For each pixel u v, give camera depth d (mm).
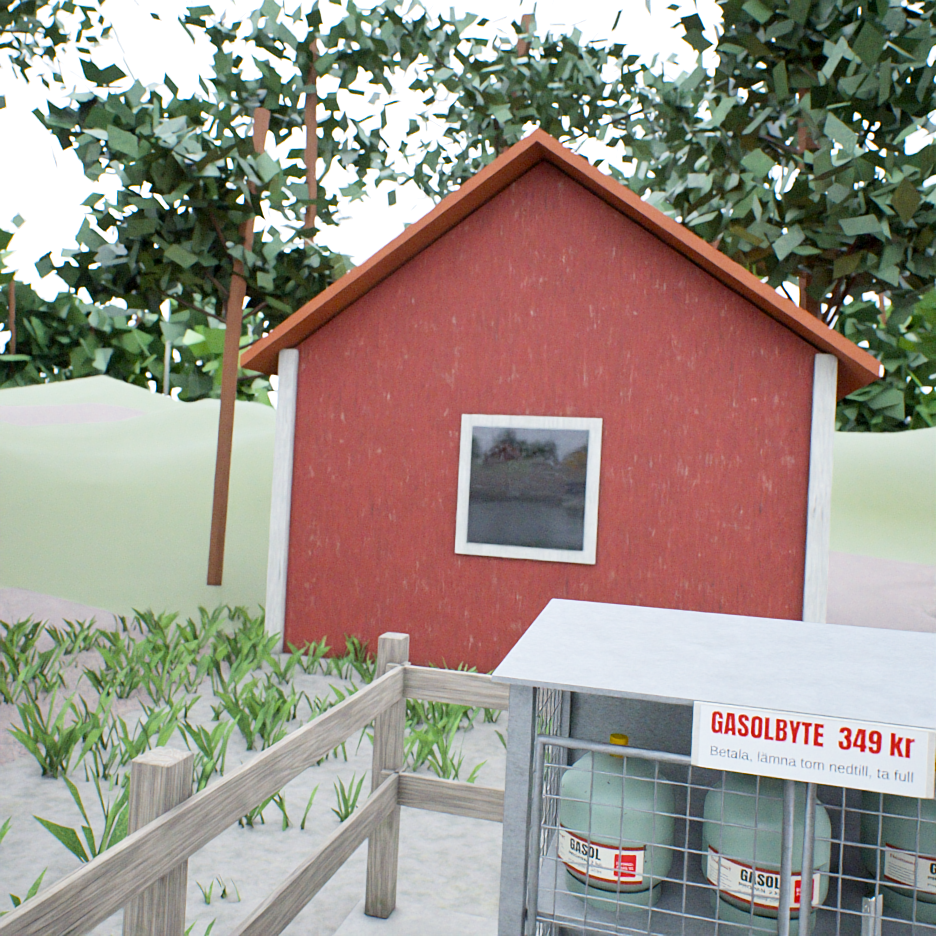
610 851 1325
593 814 1339
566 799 1300
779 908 1206
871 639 1566
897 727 1114
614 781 1357
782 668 1358
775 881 1267
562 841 1391
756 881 1276
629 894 1340
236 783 1789
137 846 1467
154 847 1515
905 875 1362
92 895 1358
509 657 1371
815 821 1291
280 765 1984
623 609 1750
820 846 1284
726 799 1339
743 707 1169
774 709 1162
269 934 1969
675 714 1735
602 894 1346
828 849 1306
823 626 1657
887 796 1405
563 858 1384
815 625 1663
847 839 1640
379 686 2615
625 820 1324
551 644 1459
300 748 2085
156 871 1525
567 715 1769
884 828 1395
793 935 1285
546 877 1442
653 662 1369
